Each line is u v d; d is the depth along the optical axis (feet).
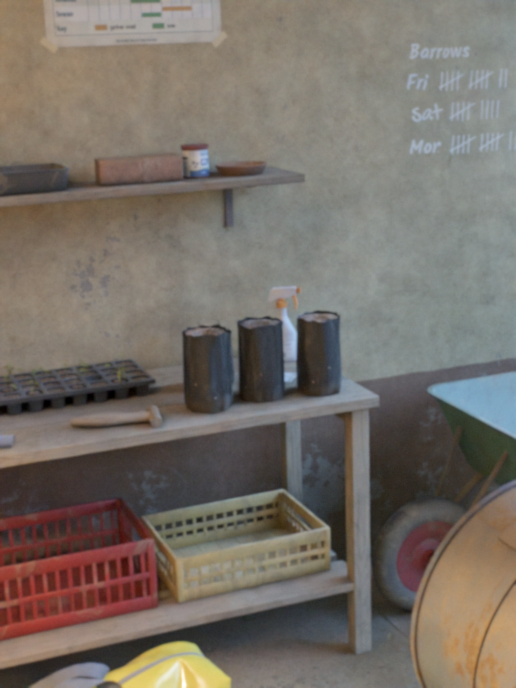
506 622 5.294
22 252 10.314
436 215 11.822
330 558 10.529
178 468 11.377
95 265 10.593
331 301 11.593
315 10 10.830
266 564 10.273
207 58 10.546
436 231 11.865
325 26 10.904
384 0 11.069
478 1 11.447
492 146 11.885
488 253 12.163
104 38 10.151
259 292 11.273
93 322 10.710
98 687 8.037
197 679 8.257
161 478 11.333
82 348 10.727
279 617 11.209
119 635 9.529
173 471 11.364
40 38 9.952
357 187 11.413
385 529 10.857
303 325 9.788
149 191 9.847
